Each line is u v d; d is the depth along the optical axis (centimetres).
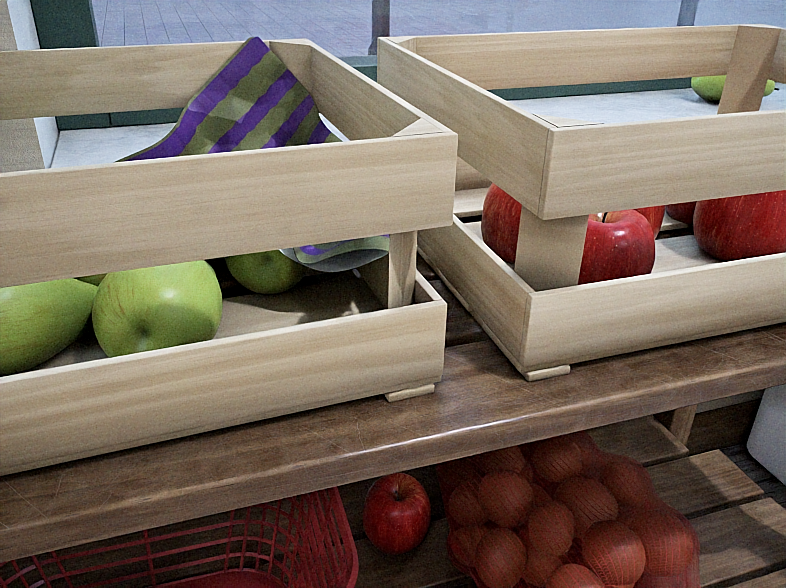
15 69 52.3
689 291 44.5
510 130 40.1
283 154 32.1
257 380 37.4
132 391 35.0
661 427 98.7
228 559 77.5
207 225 32.4
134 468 36.3
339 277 54.2
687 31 69.6
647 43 68.8
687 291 44.4
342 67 49.3
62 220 30.0
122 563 71.6
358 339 38.5
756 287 46.4
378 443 38.4
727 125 39.2
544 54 65.8
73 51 53.1
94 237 30.8
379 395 42.1
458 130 47.0
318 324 37.4
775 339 48.5
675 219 64.1
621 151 37.7
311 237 34.6
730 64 73.0
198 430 37.7
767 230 53.0
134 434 36.2
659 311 44.4
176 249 32.4
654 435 97.2
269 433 38.9
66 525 33.7
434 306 39.4
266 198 32.8
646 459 92.9
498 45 63.9
